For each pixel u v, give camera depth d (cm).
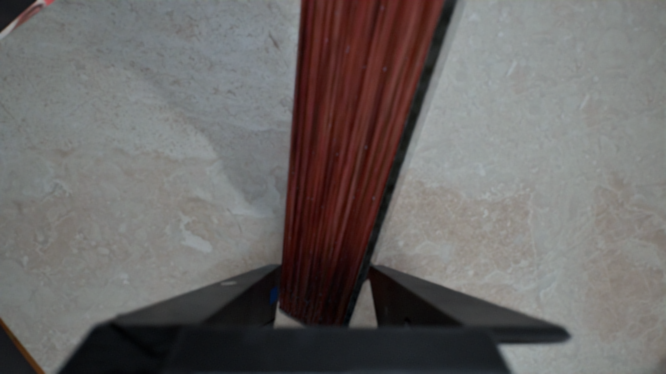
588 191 20.8
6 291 21.2
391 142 7.5
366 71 7.0
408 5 6.0
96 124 20.0
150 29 19.4
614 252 21.3
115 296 21.3
